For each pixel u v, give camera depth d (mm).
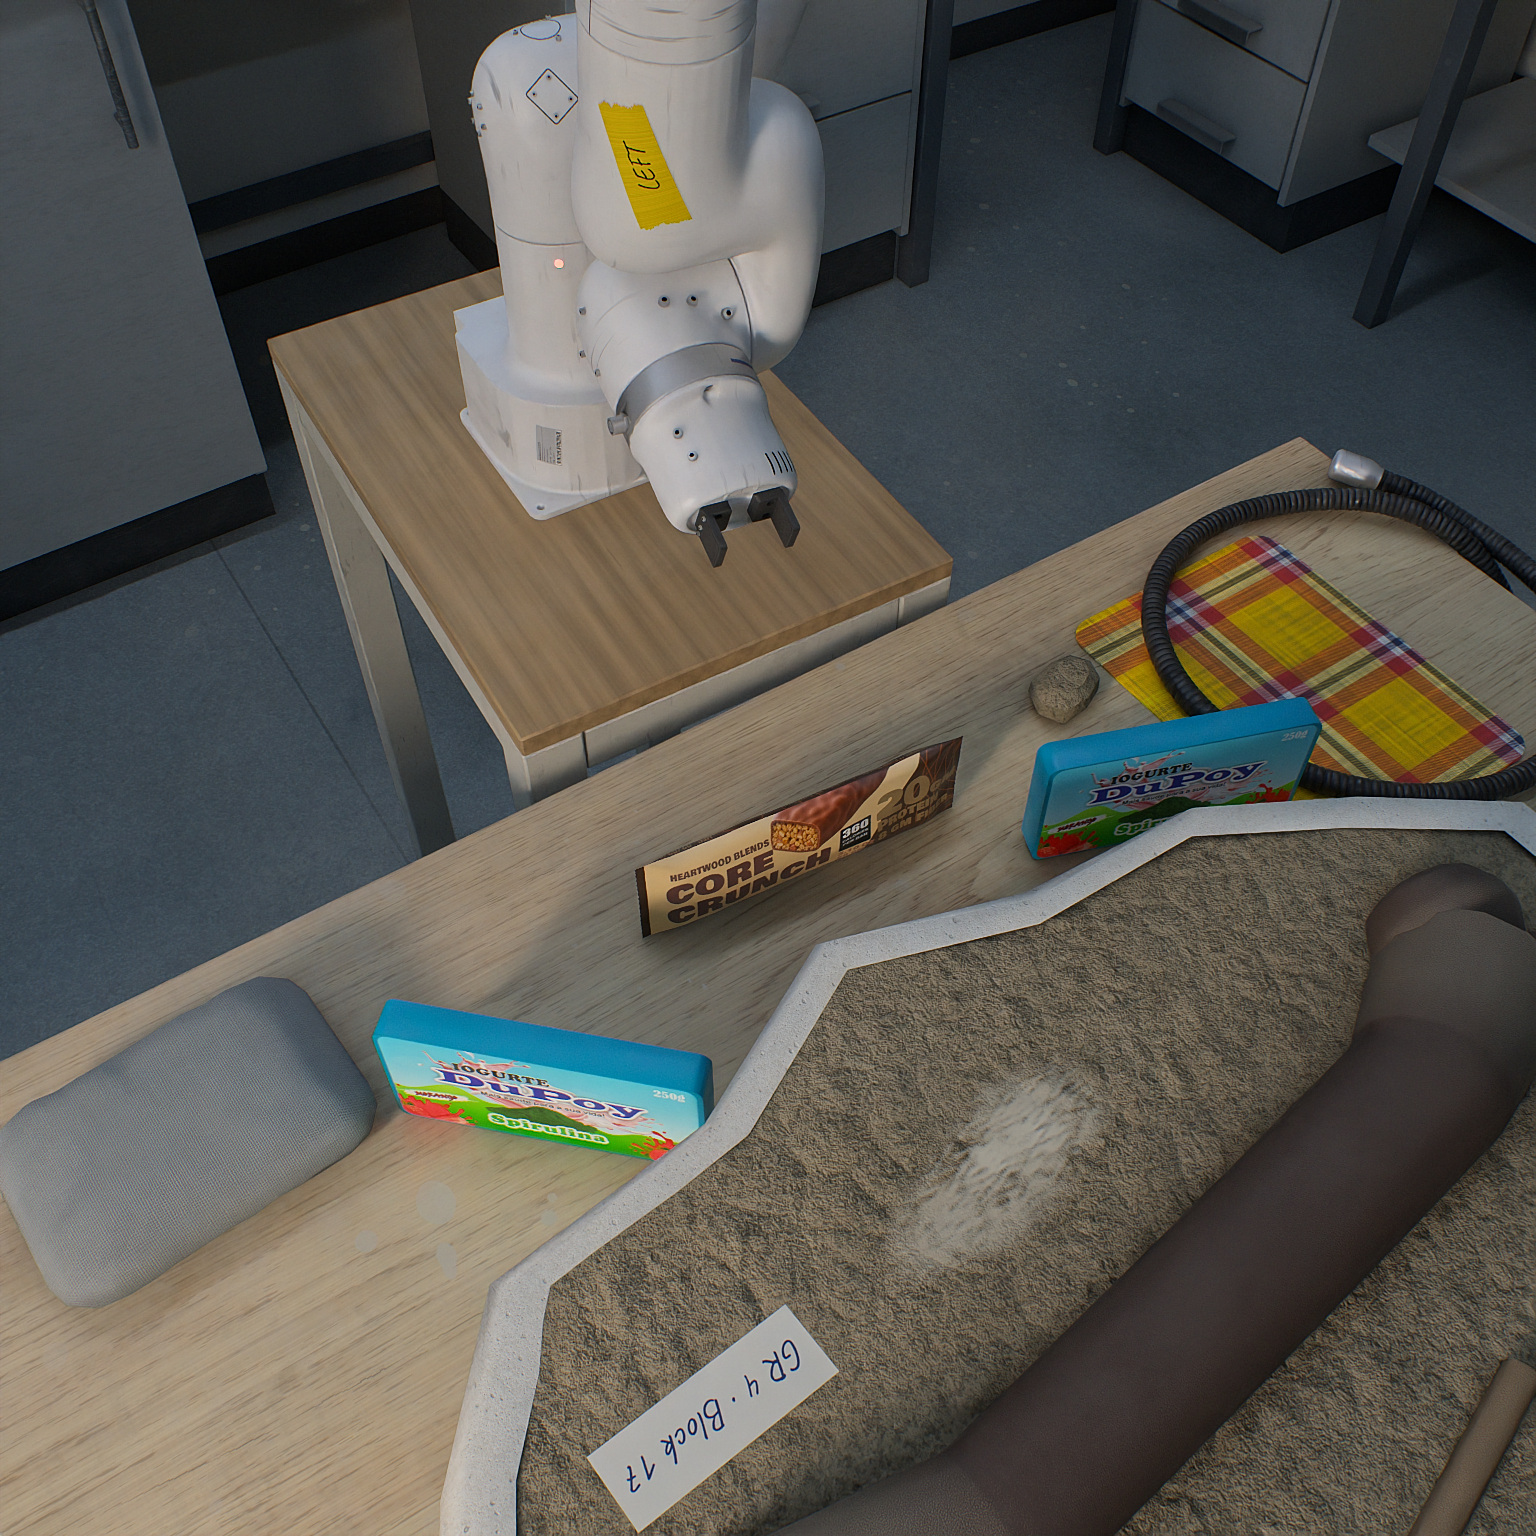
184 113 2319
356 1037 756
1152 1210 567
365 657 1336
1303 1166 542
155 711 1957
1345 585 964
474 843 832
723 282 803
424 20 2315
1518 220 2358
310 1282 677
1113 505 2218
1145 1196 571
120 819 1845
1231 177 2664
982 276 2591
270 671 2002
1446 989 585
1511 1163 578
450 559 969
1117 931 645
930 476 2257
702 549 976
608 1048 666
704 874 764
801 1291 546
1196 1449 505
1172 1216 565
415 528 988
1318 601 953
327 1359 655
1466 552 982
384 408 1067
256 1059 704
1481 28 2123
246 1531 610
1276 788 825
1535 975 592
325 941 791
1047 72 3061
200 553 2145
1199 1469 509
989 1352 533
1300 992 626
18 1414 638
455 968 781
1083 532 2181
